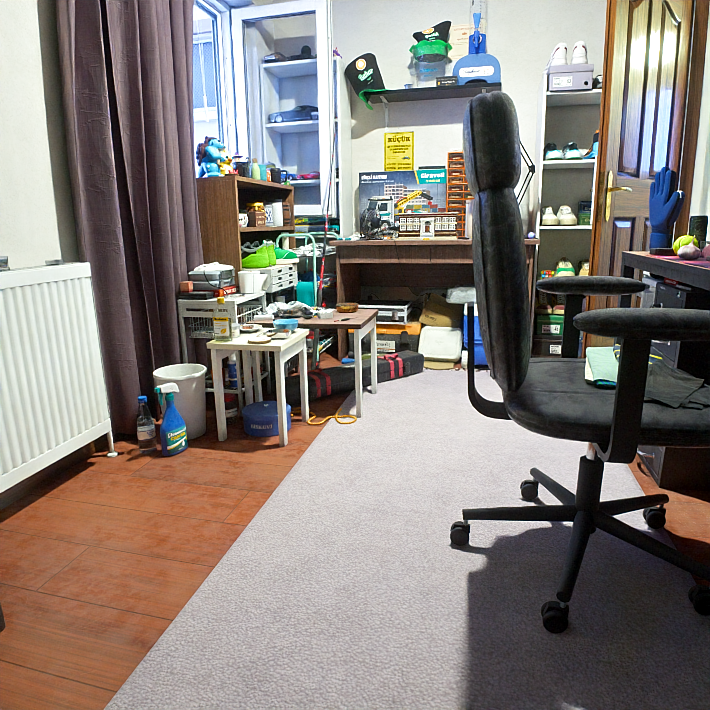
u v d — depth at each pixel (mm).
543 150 3113
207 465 1852
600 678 930
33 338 1513
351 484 1686
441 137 3359
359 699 905
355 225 3633
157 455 1940
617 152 2535
